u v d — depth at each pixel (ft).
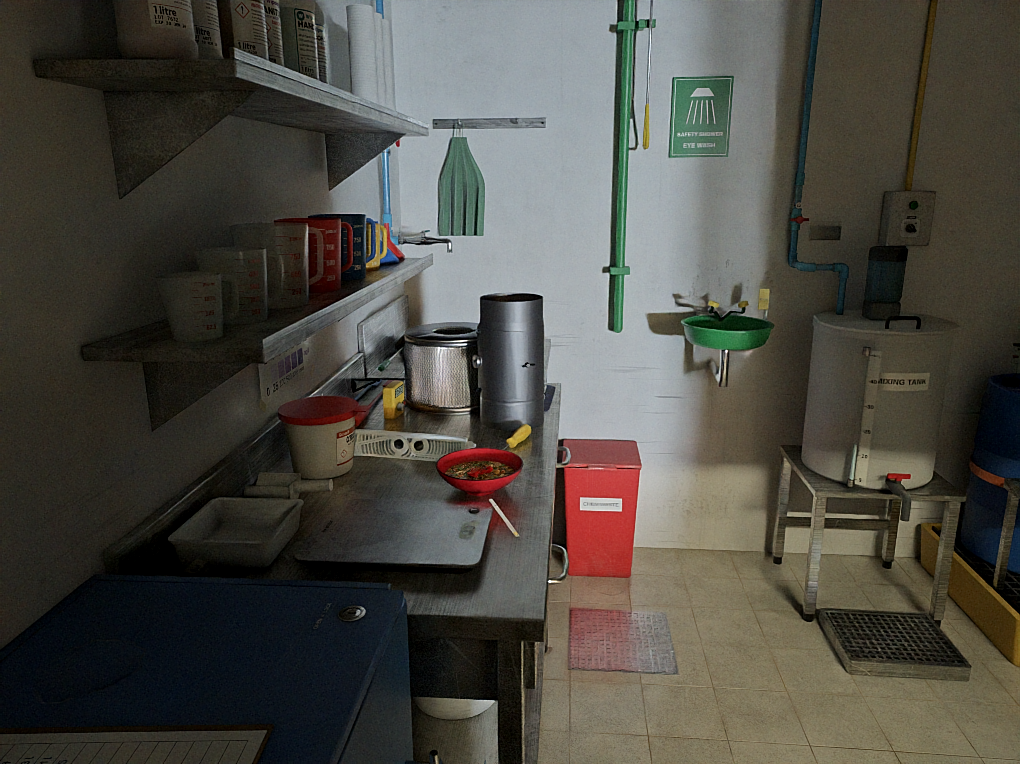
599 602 8.475
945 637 7.573
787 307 8.812
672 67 8.247
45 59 2.854
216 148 4.319
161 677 2.573
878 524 9.086
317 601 3.020
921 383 7.395
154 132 3.300
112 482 3.393
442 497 4.476
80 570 3.189
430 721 5.589
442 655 3.532
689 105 8.306
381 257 5.930
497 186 8.716
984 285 8.581
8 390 2.771
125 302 3.467
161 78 2.863
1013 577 8.025
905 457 7.585
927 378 7.399
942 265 8.560
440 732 5.478
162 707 2.428
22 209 2.829
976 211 8.387
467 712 5.593
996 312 8.647
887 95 8.156
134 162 3.340
